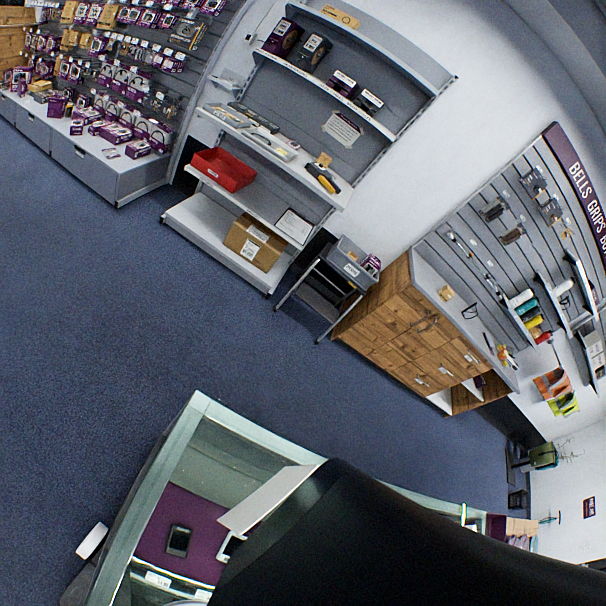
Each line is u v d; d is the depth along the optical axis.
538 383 1.851
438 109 1.107
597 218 0.996
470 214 1.431
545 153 0.971
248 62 1.165
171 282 1.507
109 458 0.851
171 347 1.309
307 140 1.439
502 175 1.198
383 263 1.921
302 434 1.470
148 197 1.727
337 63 1.062
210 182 1.433
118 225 1.460
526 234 1.363
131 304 1.285
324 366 1.853
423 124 1.198
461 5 0.572
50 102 0.973
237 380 1.434
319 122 1.341
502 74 0.798
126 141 1.442
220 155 1.596
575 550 1.205
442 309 1.487
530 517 2.345
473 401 2.158
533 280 1.530
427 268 1.691
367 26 0.853
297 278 2.174
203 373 1.341
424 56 0.894
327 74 1.123
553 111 0.784
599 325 1.463
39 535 0.423
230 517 0.269
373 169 1.483
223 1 0.726
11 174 1.000
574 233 1.174
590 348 1.460
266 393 1.492
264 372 1.561
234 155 1.618
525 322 1.700
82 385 0.934
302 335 1.893
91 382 0.969
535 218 1.259
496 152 1.139
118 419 0.967
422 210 1.560
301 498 0.053
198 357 1.372
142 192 1.651
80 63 0.922
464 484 2.012
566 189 1.034
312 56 0.944
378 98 1.152
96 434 0.870
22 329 0.830
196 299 1.553
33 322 0.886
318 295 1.839
